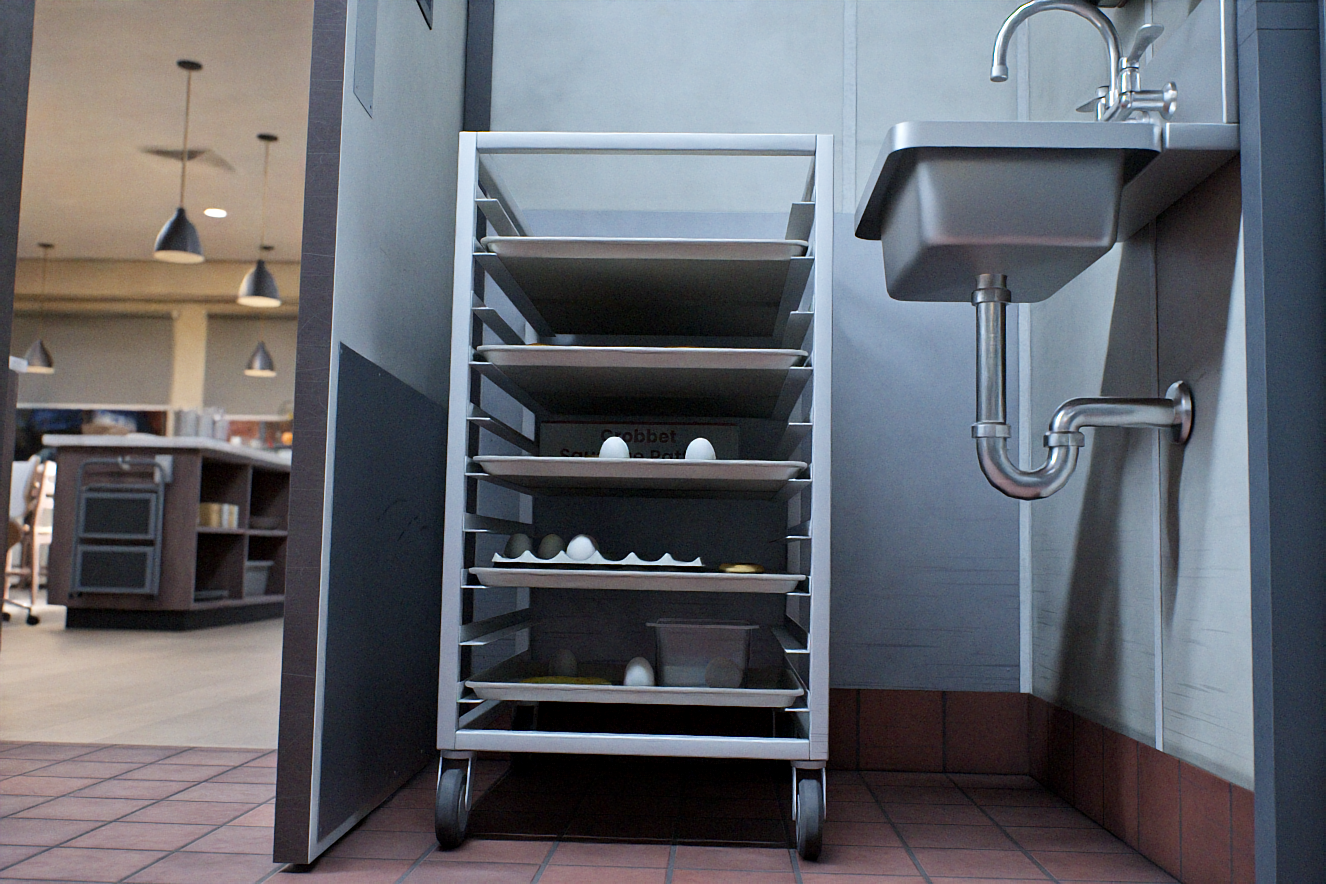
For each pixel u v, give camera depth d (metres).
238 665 4.143
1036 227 1.447
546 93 2.494
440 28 2.237
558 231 2.464
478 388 2.433
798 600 2.329
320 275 1.587
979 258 1.520
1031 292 1.705
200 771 2.191
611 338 2.441
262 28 5.823
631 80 2.490
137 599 5.628
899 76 2.468
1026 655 2.354
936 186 1.455
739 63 2.484
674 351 1.733
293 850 1.523
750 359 1.738
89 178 8.281
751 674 2.002
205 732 2.648
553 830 1.791
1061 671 2.137
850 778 2.266
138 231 9.667
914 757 2.344
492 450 2.430
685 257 1.760
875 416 2.406
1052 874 1.595
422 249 2.123
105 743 2.471
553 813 1.908
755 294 1.992
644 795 2.066
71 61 6.264
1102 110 1.673
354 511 1.702
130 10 5.650
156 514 5.603
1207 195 1.525
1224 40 1.417
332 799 1.618
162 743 2.488
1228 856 1.418
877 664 2.363
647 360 1.745
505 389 2.009
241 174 8.128
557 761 2.370
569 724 2.375
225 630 5.826
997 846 1.747
